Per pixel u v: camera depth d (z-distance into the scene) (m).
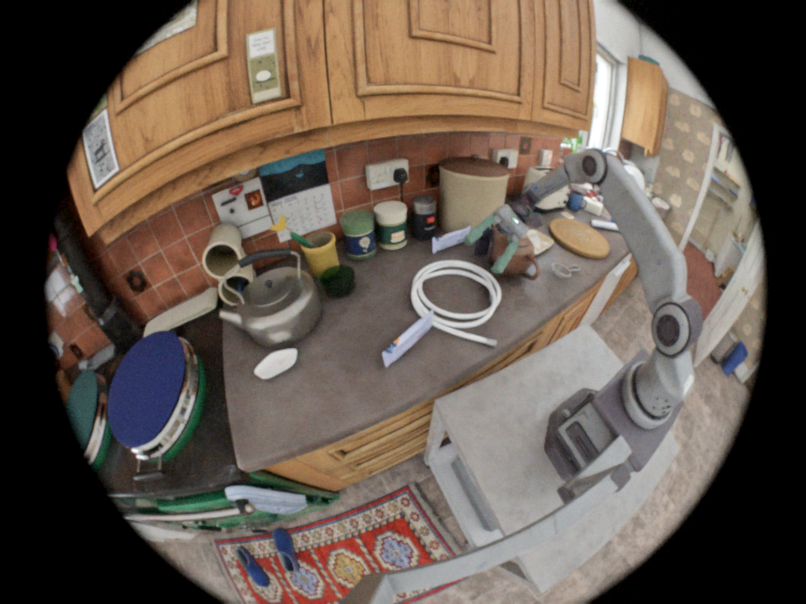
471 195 0.792
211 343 0.600
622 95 1.191
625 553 0.435
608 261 0.810
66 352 0.353
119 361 0.502
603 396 0.302
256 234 0.754
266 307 0.542
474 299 0.686
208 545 0.580
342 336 0.607
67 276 0.306
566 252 0.849
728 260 1.720
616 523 0.247
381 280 0.753
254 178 0.628
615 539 0.549
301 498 0.517
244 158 0.385
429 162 0.913
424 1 0.271
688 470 0.620
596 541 0.233
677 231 1.557
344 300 0.697
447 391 0.634
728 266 1.741
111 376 0.448
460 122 0.557
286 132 0.361
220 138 0.303
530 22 0.354
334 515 0.897
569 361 0.587
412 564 0.706
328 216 0.856
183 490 0.288
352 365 0.548
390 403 0.482
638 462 0.207
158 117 0.206
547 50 0.427
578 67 0.505
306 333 0.597
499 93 0.484
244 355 0.560
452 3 0.287
